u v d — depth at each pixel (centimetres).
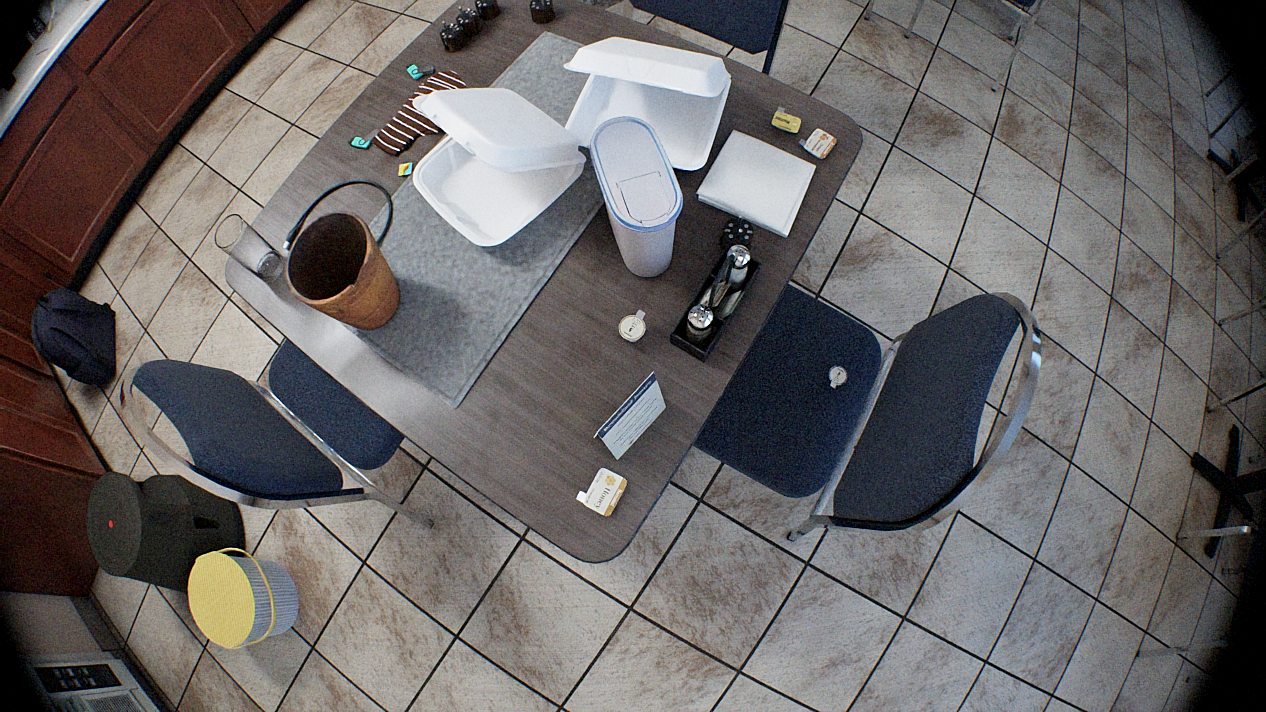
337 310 78.1
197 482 73.1
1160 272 165.7
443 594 149.5
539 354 88.9
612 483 81.4
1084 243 170.7
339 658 144.1
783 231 91.7
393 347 90.1
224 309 179.5
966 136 185.2
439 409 87.2
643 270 89.1
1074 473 147.7
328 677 142.2
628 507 81.7
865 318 166.5
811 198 94.6
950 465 70.5
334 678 142.2
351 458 114.8
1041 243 171.3
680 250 92.8
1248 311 136.5
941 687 133.0
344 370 89.8
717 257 92.1
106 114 160.1
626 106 101.1
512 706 139.4
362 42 214.1
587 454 84.2
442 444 85.6
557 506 82.2
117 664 124.7
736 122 99.9
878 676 136.1
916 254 171.8
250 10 197.3
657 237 79.3
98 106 154.2
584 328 89.8
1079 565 138.8
